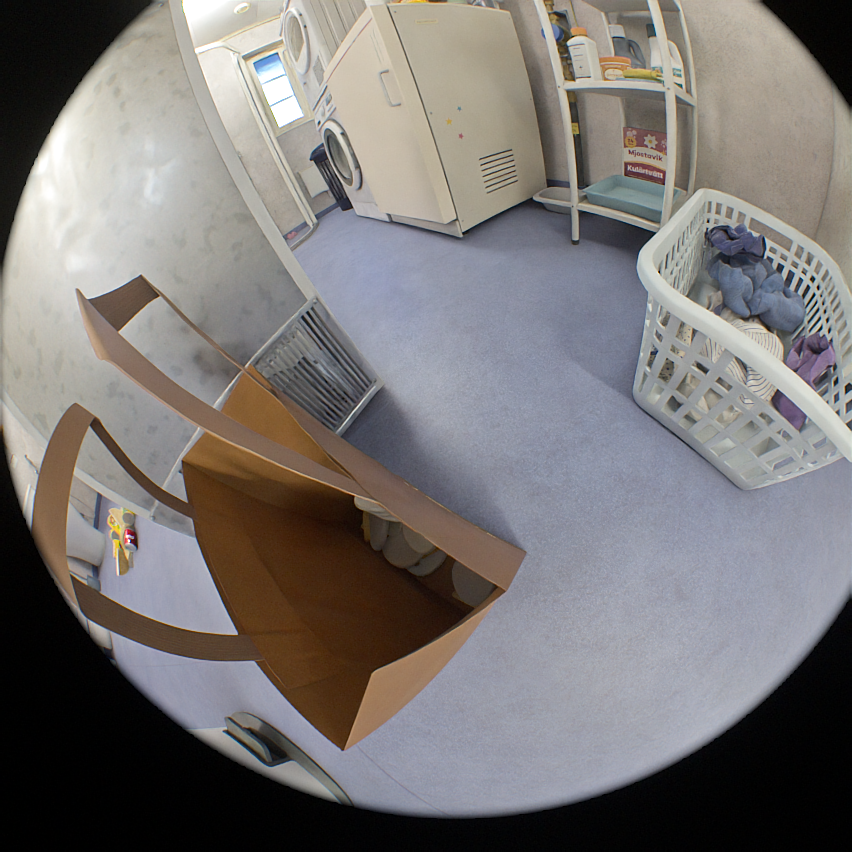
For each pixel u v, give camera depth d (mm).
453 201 797
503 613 231
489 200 876
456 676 170
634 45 279
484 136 713
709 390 291
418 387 519
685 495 251
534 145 845
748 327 237
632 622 165
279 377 351
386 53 390
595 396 405
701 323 164
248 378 179
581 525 285
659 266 524
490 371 499
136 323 144
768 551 115
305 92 907
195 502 107
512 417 426
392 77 459
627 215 522
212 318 233
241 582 81
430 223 991
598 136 715
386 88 509
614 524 270
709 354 245
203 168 157
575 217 651
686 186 573
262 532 155
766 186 300
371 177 1005
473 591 247
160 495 76
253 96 981
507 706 120
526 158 861
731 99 210
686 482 262
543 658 169
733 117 251
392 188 932
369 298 803
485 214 900
